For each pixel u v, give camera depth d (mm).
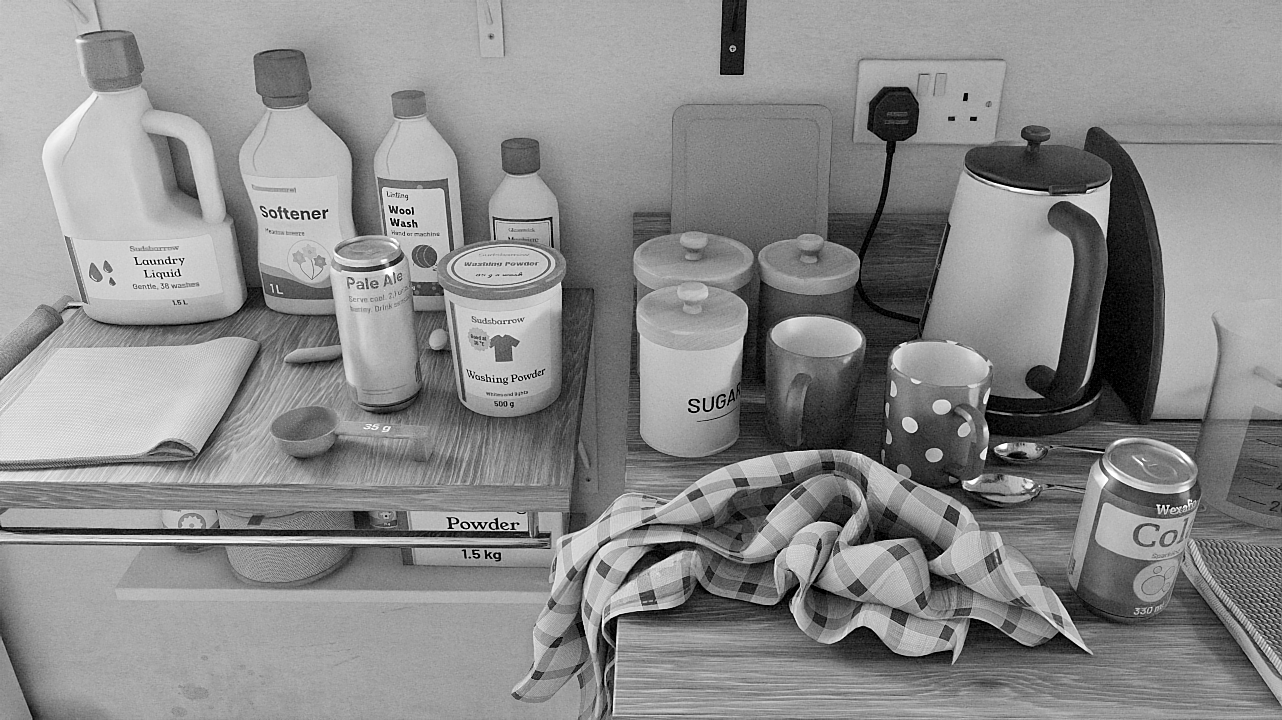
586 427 1284
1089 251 806
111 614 1440
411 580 1235
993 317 904
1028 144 908
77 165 1031
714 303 895
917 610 682
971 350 867
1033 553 791
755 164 1078
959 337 930
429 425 946
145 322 1112
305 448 881
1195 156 993
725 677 683
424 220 1093
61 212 1064
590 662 871
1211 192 955
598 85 1092
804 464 780
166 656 1476
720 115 1065
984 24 1058
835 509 781
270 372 1030
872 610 689
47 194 1155
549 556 1246
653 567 739
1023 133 901
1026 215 865
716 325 859
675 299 901
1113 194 1000
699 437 894
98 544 937
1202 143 1065
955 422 829
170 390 988
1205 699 667
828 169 1078
